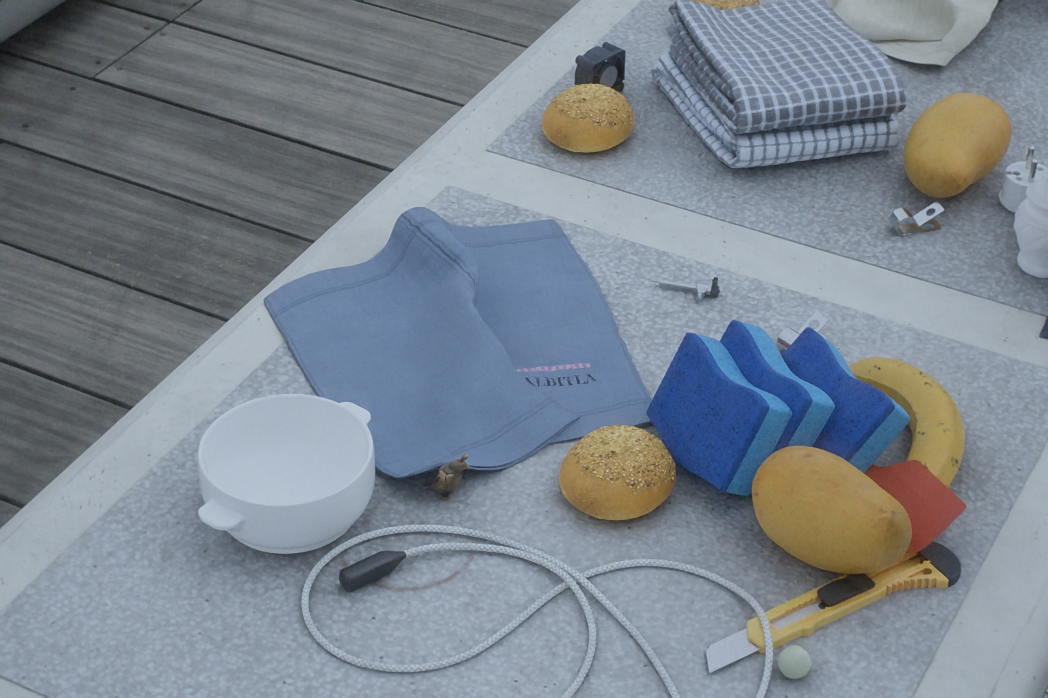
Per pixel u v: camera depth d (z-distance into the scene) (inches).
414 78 116.13
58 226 104.13
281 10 122.16
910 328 59.13
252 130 111.62
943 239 62.70
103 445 54.75
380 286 60.22
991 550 51.93
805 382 52.93
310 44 119.01
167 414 55.71
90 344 96.46
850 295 60.44
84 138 110.75
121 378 94.49
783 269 61.43
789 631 49.15
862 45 66.40
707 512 52.83
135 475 53.73
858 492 49.43
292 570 50.95
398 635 49.24
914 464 52.41
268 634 49.21
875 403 52.38
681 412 53.83
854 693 47.97
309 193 106.84
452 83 115.76
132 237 103.46
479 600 50.21
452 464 52.39
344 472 53.01
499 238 62.25
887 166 65.90
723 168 65.68
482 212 63.52
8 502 88.23
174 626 49.38
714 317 59.42
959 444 53.40
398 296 59.76
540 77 70.11
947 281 60.98
